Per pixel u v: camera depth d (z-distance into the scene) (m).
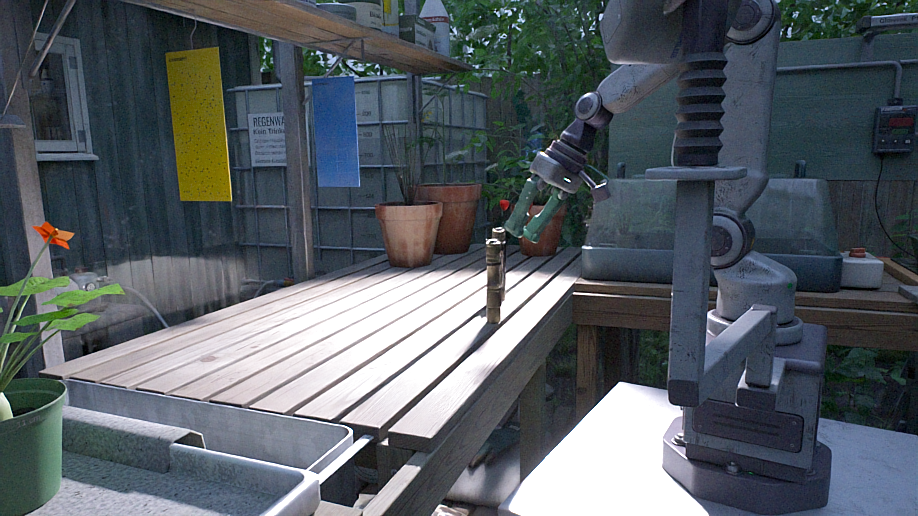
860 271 1.226
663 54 0.491
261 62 5.857
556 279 1.410
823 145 1.596
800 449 0.779
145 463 0.567
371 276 1.488
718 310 0.877
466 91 2.429
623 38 0.475
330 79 1.237
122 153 3.324
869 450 0.970
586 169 2.234
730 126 0.832
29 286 0.557
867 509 0.812
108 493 0.523
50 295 0.884
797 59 1.584
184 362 0.886
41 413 0.488
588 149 0.969
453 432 0.690
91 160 3.153
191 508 0.499
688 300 0.462
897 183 3.042
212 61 0.878
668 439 0.926
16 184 0.835
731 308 0.848
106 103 3.218
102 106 3.197
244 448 0.716
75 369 0.865
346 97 1.231
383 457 0.662
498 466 1.471
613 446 1.004
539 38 2.223
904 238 3.071
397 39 1.426
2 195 0.850
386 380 0.807
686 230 0.455
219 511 0.494
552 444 1.719
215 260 4.019
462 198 1.729
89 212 3.157
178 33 3.639
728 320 0.860
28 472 0.489
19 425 0.473
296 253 1.482
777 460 0.796
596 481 0.899
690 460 0.862
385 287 1.363
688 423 0.852
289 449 0.690
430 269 1.565
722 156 0.844
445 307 1.171
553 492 0.872
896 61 1.507
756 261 0.836
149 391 0.784
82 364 0.886
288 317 1.123
